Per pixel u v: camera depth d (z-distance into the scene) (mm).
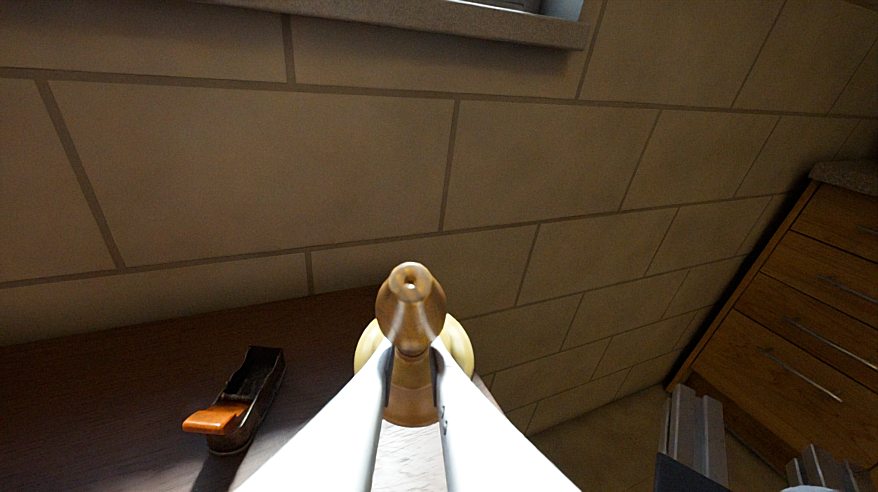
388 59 402
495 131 508
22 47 288
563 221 670
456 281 638
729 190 856
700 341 1249
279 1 315
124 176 360
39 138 320
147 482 284
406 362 185
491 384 882
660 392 1377
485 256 634
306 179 436
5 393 334
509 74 471
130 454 300
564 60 493
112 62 314
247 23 337
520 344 838
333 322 459
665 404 390
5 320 384
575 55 496
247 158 397
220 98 359
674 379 1353
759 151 818
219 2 300
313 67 377
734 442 1223
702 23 557
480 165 528
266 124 387
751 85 683
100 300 413
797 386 1024
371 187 476
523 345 846
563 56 489
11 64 291
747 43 620
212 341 412
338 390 374
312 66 376
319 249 493
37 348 379
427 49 413
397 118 441
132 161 357
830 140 930
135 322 443
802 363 1007
